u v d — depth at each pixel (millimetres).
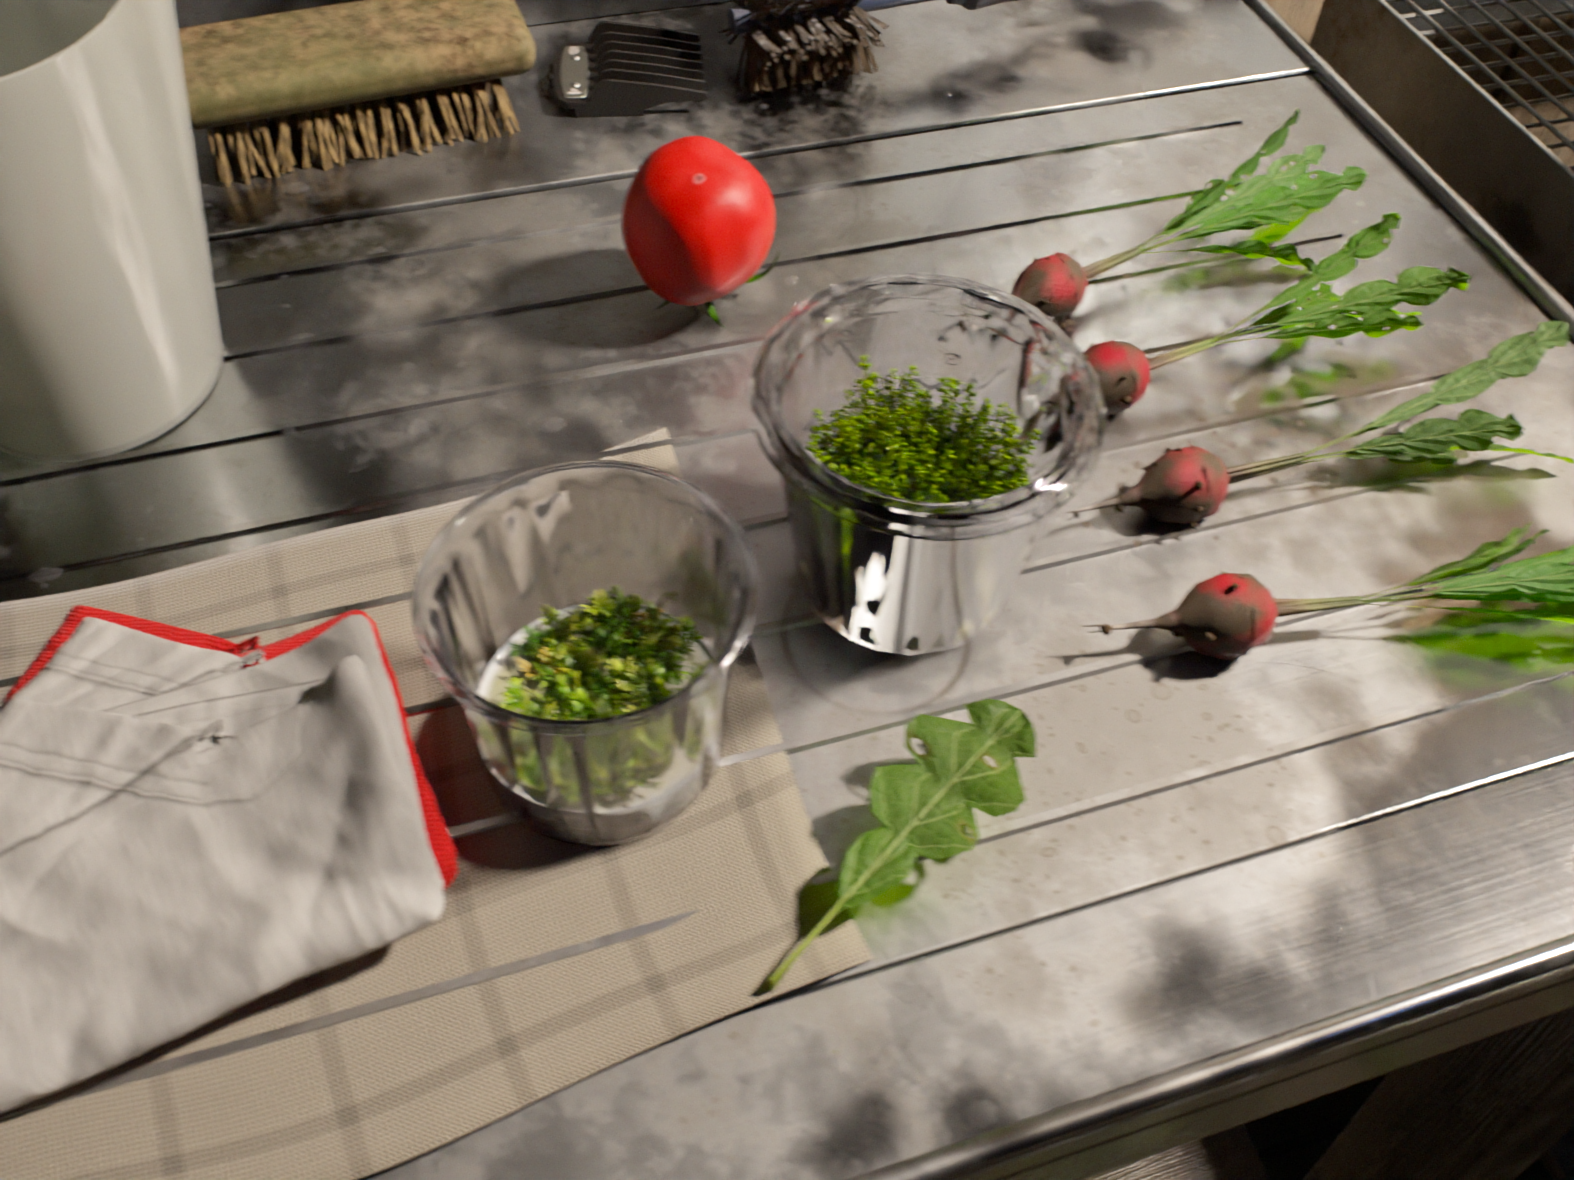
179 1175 354
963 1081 380
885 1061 383
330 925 377
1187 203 626
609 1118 370
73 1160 357
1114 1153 394
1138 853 430
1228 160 679
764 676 467
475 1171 359
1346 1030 390
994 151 675
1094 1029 391
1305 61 739
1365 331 563
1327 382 577
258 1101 369
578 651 434
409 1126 364
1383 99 821
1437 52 774
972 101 700
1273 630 472
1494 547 513
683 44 701
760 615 484
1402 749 460
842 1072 380
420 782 419
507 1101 369
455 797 431
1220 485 508
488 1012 387
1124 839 433
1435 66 776
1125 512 524
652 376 561
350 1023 384
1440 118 780
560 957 398
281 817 403
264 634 468
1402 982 404
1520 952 409
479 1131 366
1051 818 435
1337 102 718
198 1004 367
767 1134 369
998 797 419
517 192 637
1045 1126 369
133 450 522
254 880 387
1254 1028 394
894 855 408
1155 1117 382
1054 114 699
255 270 593
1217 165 676
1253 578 472
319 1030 382
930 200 647
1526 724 469
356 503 507
